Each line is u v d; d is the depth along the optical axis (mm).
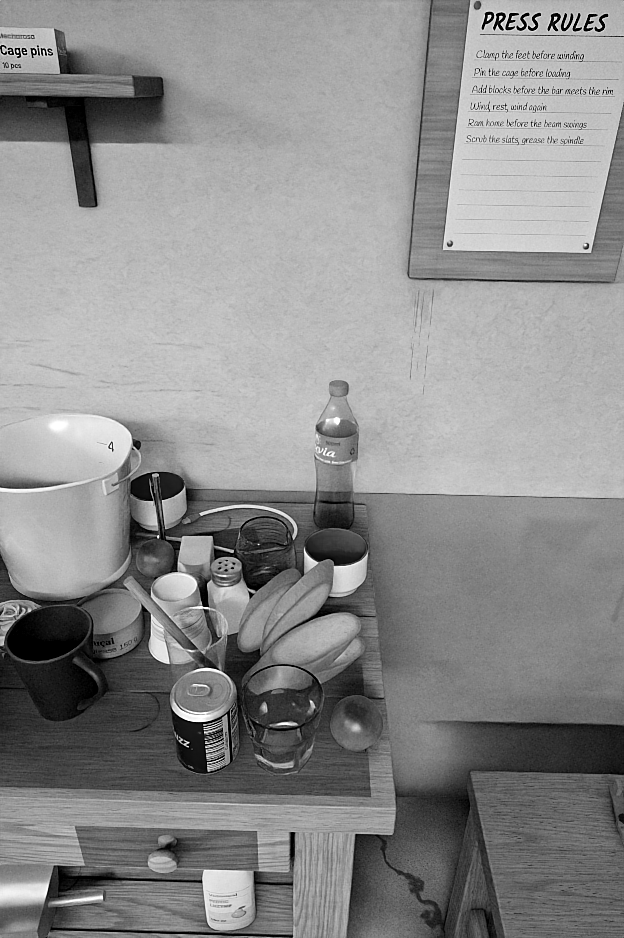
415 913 1374
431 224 939
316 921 837
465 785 1573
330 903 816
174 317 1032
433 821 1547
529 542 1224
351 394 1089
